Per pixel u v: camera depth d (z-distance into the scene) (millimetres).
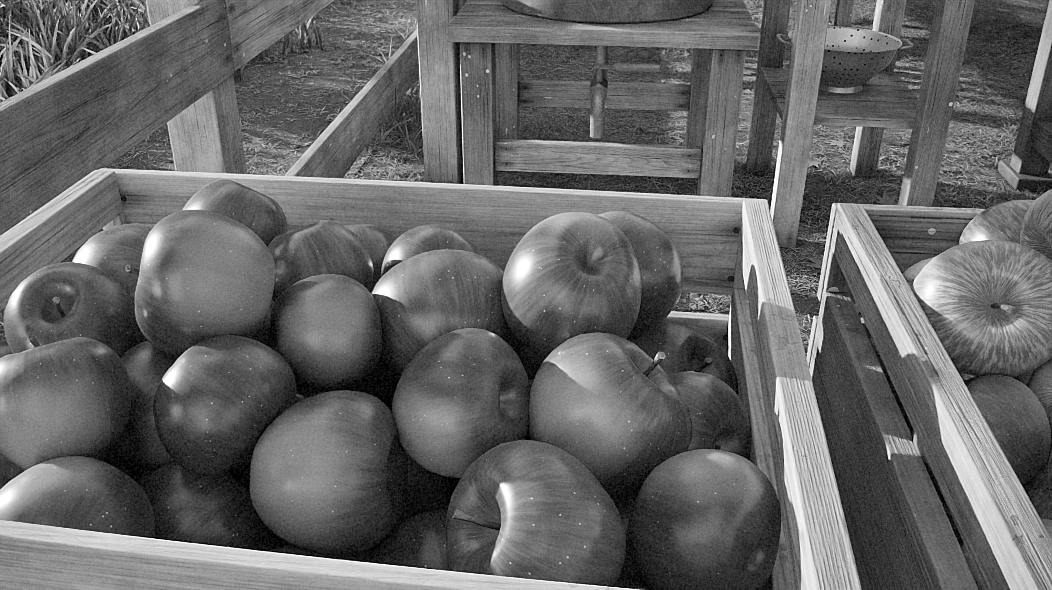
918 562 420
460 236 569
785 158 2060
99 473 379
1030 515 338
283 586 322
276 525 392
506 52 2505
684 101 2538
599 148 2106
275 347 485
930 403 416
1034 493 452
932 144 2007
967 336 467
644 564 384
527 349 529
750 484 376
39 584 341
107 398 405
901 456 468
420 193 631
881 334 493
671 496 378
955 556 405
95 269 485
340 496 384
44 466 376
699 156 2089
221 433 401
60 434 389
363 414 404
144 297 428
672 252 534
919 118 2006
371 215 644
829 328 605
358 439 393
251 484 401
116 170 660
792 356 436
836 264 610
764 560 391
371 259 558
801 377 421
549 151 2122
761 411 503
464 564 368
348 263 531
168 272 423
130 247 526
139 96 1333
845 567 317
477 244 644
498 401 413
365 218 646
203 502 415
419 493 479
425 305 479
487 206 629
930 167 2032
